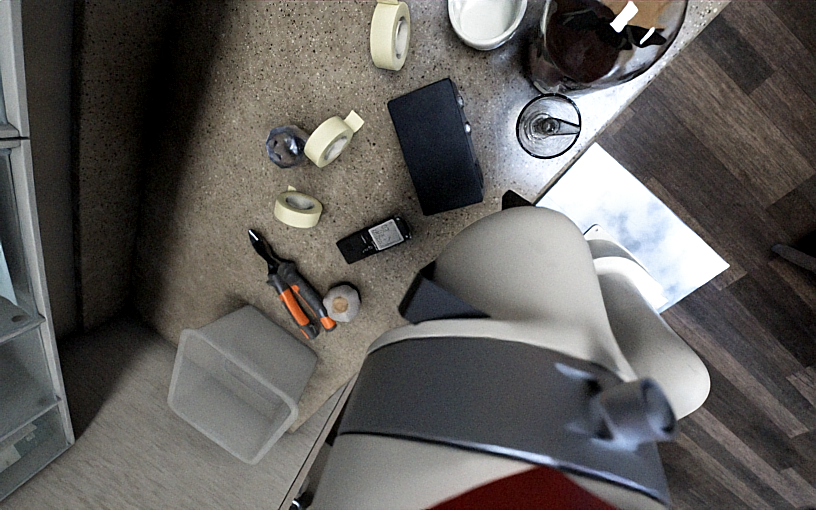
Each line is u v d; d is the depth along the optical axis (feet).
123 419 1.636
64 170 1.135
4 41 0.415
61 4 0.812
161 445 1.663
